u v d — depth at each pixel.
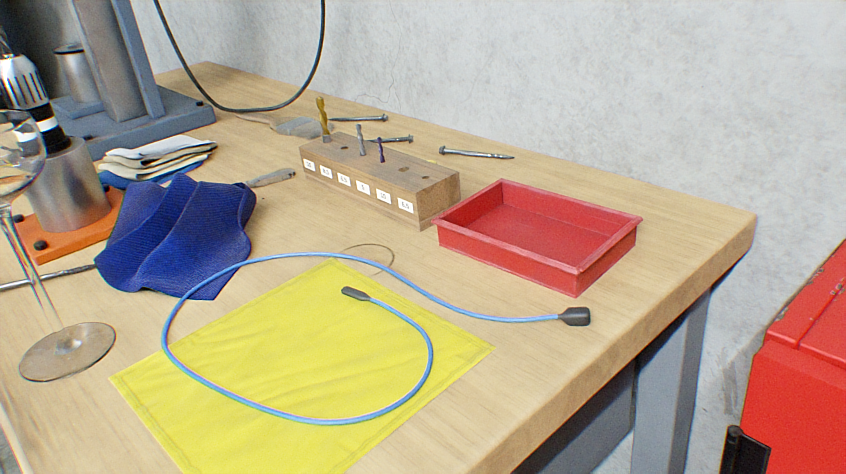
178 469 0.397
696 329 0.673
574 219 0.607
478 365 0.455
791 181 0.573
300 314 0.529
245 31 1.219
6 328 0.552
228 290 0.573
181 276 0.591
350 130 0.915
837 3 0.492
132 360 0.497
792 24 0.521
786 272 0.611
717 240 0.570
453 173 0.642
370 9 0.915
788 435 0.396
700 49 0.586
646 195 0.657
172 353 0.499
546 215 0.630
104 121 0.964
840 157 0.535
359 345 0.486
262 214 0.702
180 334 0.521
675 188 0.664
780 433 0.400
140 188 0.628
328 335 0.500
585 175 0.713
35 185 0.654
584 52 0.679
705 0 0.565
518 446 0.413
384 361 0.467
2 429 1.670
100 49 0.902
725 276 0.662
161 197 0.621
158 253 0.587
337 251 0.616
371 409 0.426
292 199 0.729
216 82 1.225
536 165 0.749
